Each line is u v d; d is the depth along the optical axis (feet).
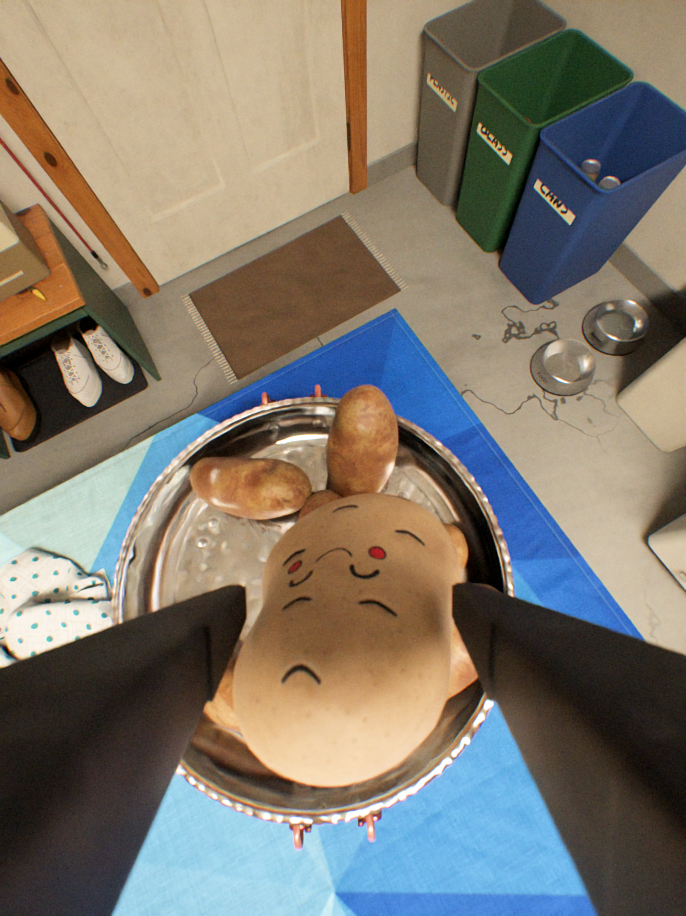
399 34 4.156
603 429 4.247
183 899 1.188
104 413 4.717
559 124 3.558
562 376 4.423
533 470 4.167
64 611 1.322
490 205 4.500
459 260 5.021
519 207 4.157
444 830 1.193
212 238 5.002
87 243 4.321
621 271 4.778
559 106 4.343
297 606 0.345
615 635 0.246
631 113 3.801
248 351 4.818
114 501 1.573
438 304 4.850
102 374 4.864
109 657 0.224
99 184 3.926
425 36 4.112
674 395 3.645
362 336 1.719
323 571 0.372
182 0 3.183
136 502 1.565
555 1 4.033
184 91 3.684
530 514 1.449
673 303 4.434
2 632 1.323
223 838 1.225
